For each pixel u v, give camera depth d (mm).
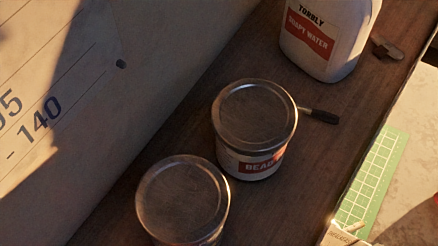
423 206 979
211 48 593
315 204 519
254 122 466
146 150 552
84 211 501
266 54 622
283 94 481
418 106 1097
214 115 469
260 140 456
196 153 550
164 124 570
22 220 406
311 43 555
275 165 508
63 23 327
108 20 371
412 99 1107
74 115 393
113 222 510
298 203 519
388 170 1015
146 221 415
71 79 366
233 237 501
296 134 562
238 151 456
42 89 342
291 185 530
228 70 610
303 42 566
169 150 552
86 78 382
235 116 470
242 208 517
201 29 538
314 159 546
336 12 498
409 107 1096
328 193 525
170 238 408
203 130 565
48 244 468
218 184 432
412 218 966
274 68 611
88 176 470
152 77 488
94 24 358
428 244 941
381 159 1028
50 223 451
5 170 351
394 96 589
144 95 491
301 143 556
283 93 482
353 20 498
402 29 641
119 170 527
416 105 1099
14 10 285
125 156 523
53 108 364
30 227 423
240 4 608
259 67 612
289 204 519
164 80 517
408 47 626
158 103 532
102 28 369
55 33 325
